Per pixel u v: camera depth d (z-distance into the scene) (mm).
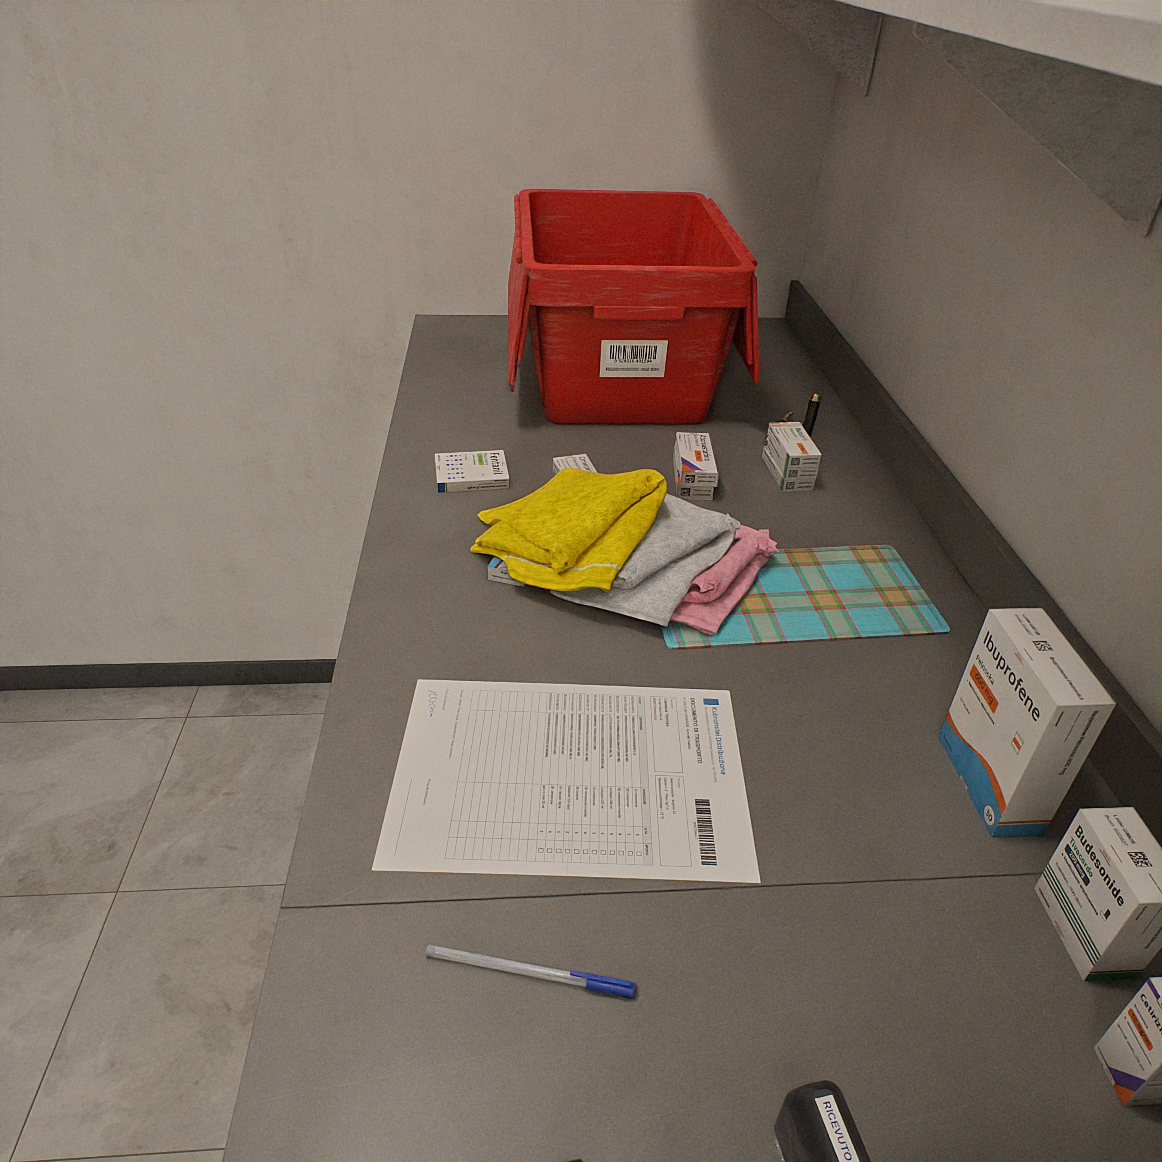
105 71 1336
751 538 971
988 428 979
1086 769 778
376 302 1577
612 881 670
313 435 1725
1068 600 842
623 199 1421
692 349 1202
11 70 1326
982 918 656
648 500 938
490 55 1361
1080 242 815
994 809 710
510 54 1362
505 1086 550
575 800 728
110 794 1822
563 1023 582
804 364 1477
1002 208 944
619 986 594
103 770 1871
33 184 1421
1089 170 706
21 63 1322
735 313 1201
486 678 842
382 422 1719
